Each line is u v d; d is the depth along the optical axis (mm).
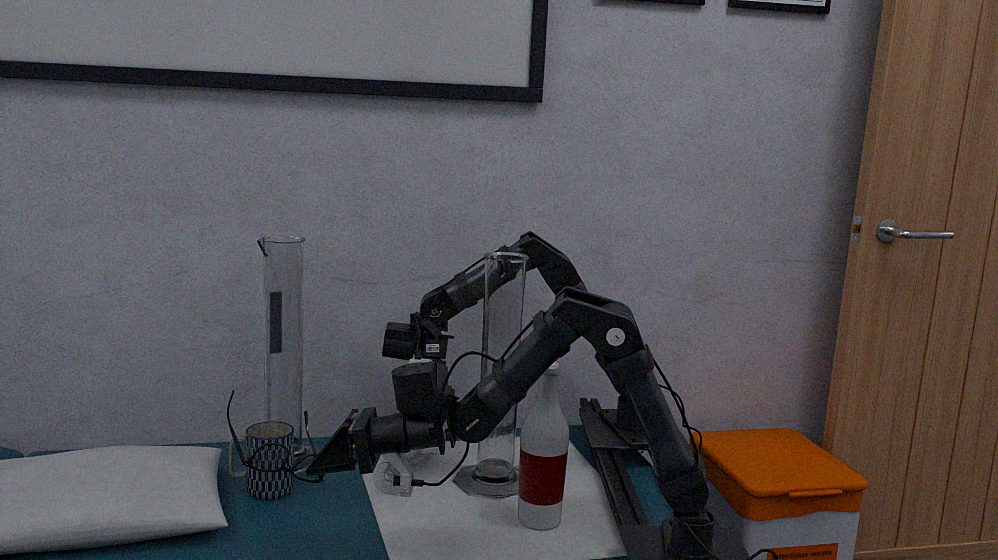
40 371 1821
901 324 2110
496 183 1959
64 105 1724
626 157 2018
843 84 2106
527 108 1939
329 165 1866
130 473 1501
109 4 1690
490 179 1954
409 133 1891
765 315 2193
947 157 2039
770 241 2152
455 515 1583
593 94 1967
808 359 2251
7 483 1444
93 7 1685
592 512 1620
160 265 1830
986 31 1991
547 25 1910
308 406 1970
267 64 1779
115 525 1398
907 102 1975
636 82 1984
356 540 1485
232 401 1927
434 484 1397
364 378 1986
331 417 1988
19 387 1818
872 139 1986
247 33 1758
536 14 1875
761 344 2209
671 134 2031
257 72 1778
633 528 1474
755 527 1909
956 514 2275
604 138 1995
